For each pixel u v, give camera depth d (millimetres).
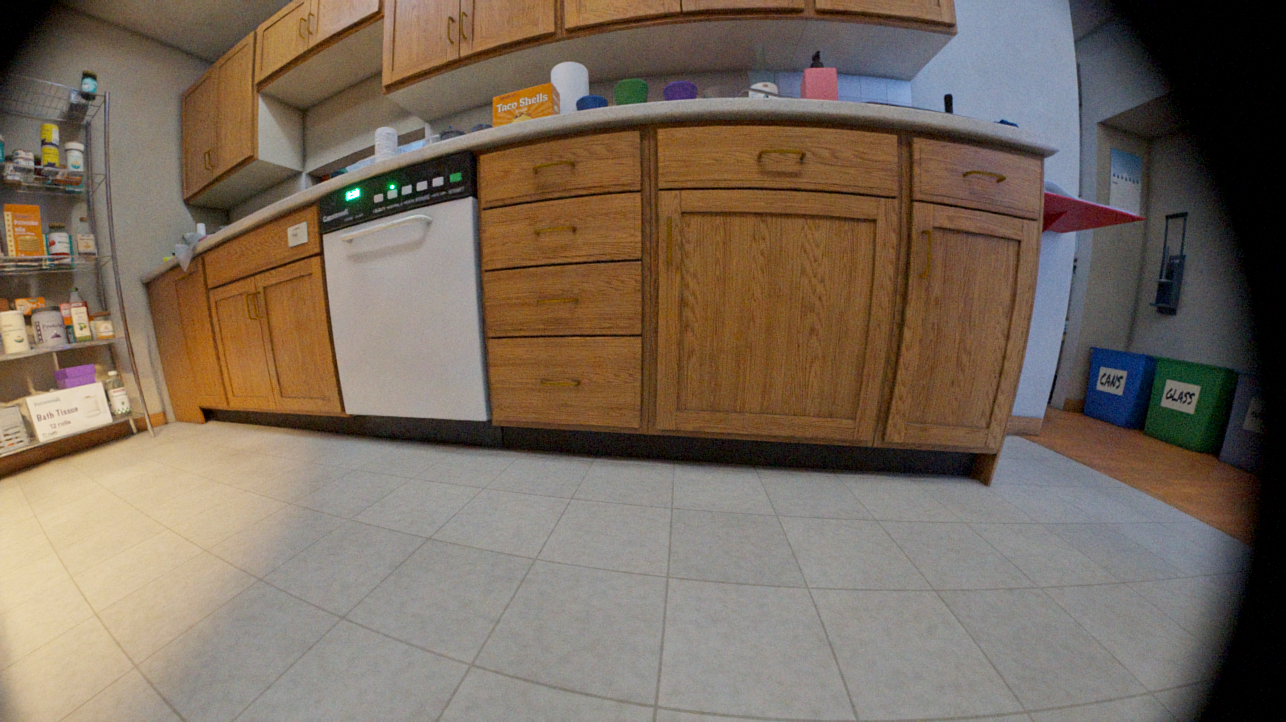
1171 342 953
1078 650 270
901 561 524
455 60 985
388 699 342
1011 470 807
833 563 547
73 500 687
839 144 608
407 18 957
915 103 894
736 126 656
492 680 379
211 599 446
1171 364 837
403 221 862
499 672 391
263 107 1264
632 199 762
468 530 696
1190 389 749
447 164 826
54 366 1017
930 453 824
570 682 379
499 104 830
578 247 826
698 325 822
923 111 519
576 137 762
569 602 509
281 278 1090
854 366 752
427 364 1028
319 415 1353
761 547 612
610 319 861
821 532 638
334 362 1137
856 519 668
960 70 791
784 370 800
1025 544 495
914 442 750
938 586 451
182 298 1317
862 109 559
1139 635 245
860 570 520
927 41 664
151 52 1044
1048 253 889
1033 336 999
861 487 801
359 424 1301
